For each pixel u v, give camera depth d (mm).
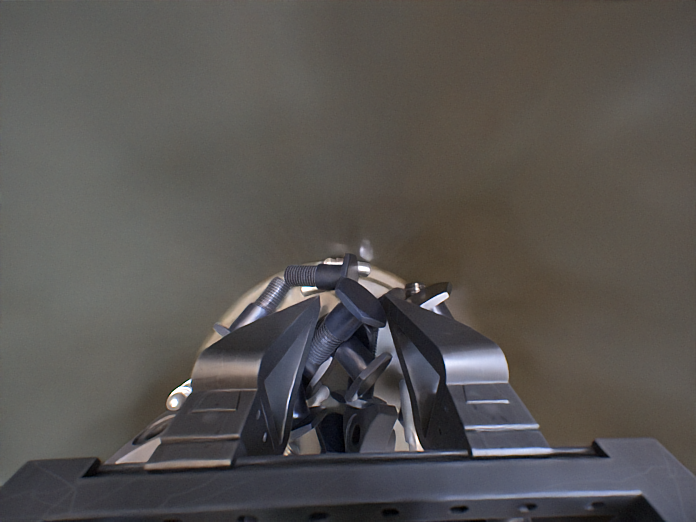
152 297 109
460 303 154
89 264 79
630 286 73
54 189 58
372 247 155
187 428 56
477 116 59
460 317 164
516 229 86
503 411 60
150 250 91
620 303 78
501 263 105
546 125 56
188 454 52
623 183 58
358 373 129
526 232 85
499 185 75
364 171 86
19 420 83
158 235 88
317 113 64
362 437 122
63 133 51
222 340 75
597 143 54
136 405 126
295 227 125
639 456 53
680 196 53
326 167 84
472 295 139
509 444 54
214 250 115
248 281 165
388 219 116
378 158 79
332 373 169
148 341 122
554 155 60
